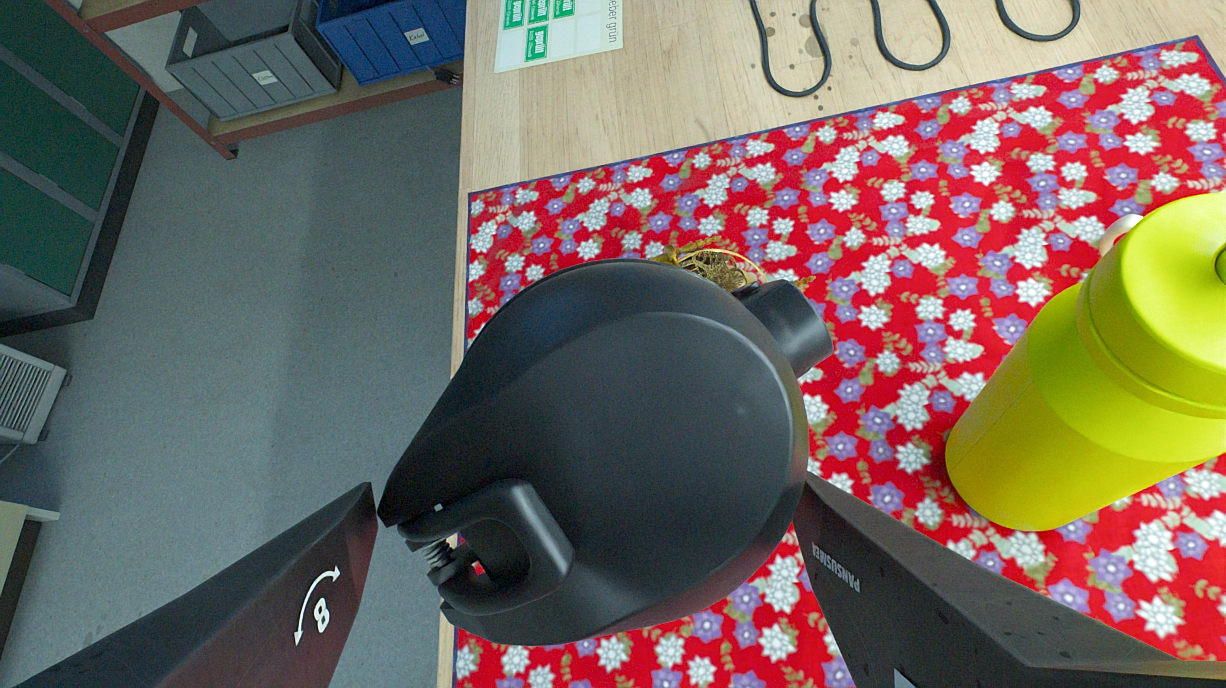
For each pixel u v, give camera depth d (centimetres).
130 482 167.9
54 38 195.0
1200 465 36.4
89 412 181.1
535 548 9.0
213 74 186.9
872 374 42.8
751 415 9.5
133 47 217.8
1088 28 49.6
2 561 153.2
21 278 175.0
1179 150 44.0
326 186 194.9
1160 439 22.3
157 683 6.9
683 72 57.7
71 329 196.6
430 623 134.4
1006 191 45.7
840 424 42.0
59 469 175.4
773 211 49.6
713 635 38.9
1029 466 28.4
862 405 42.2
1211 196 19.9
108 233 205.3
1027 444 27.3
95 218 198.5
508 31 65.4
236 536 153.9
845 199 48.5
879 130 50.2
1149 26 48.4
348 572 10.9
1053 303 25.5
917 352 42.7
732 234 49.7
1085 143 45.8
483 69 64.2
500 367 9.8
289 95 195.1
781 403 9.5
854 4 56.1
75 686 6.9
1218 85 45.2
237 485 159.6
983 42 51.3
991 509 35.0
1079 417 23.5
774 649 37.8
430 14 174.1
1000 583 8.4
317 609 9.9
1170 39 47.5
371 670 133.5
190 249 198.2
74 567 161.4
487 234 55.5
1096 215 43.5
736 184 51.4
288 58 183.5
